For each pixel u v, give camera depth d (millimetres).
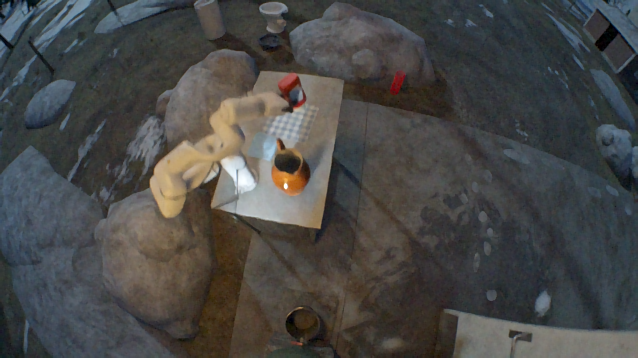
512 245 1958
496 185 2215
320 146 1224
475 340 1155
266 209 1097
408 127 2453
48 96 2536
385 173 2243
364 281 1875
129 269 1293
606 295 1541
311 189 1137
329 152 1211
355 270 1910
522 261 1886
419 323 1723
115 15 3656
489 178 2242
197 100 1935
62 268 1581
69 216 1825
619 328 1223
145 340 1500
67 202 1889
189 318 1606
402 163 2287
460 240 1997
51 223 1745
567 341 486
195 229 1761
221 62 2010
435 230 2037
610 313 1400
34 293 1385
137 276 1312
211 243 1899
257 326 1716
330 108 1318
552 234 1981
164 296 1389
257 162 1186
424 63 2468
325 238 2011
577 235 1953
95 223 1920
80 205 1921
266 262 1925
